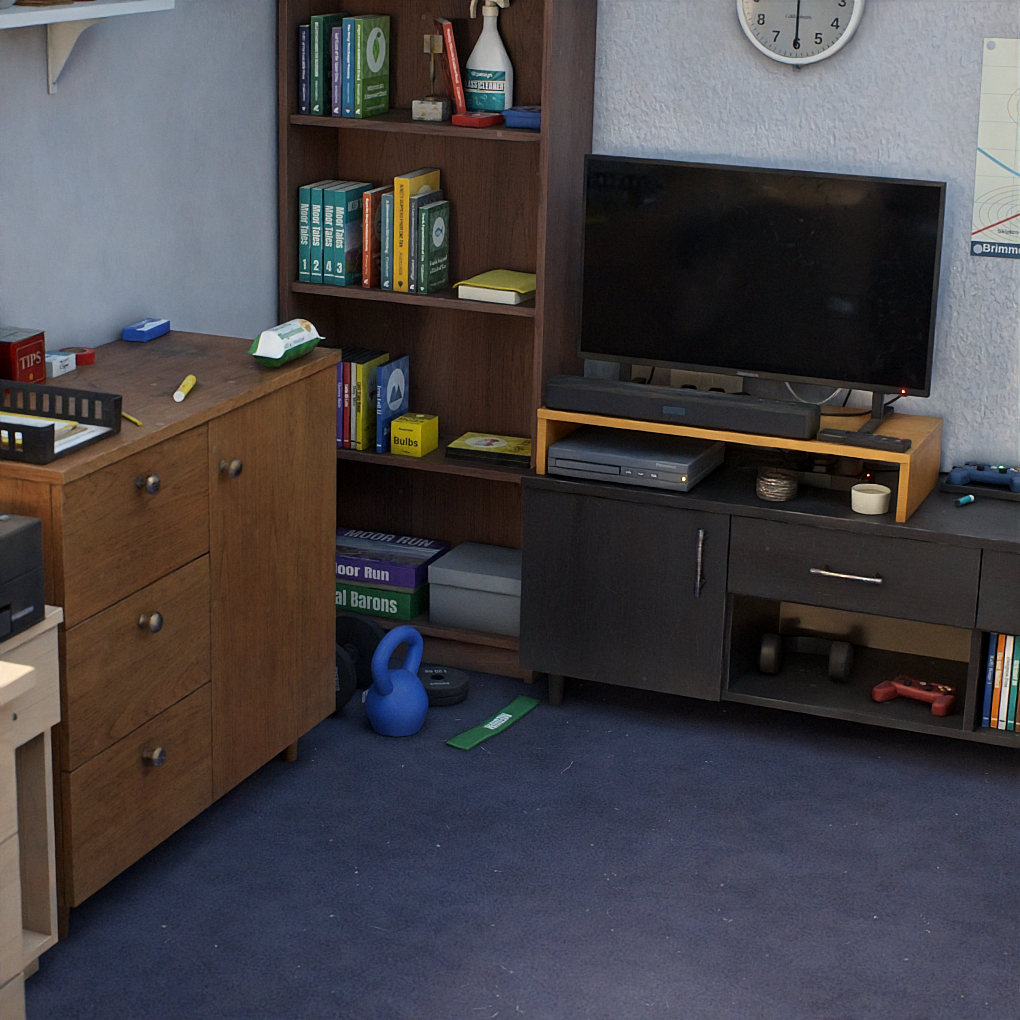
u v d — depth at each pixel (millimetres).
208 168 4394
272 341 3935
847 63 4412
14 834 2747
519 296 4565
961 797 4227
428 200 4639
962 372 4484
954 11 4310
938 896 3824
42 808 3403
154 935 3615
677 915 3731
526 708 4585
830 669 4459
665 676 4443
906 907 3781
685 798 4189
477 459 4706
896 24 4357
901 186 4222
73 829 3465
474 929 3664
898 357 4309
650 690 4718
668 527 4359
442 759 4336
